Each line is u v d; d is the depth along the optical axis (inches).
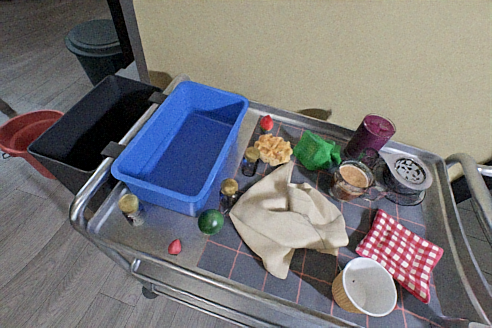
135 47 31.23
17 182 57.78
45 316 43.88
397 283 19.35
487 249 59.59
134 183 17.58
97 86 26.00
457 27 20.22
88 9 109.28
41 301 44.99
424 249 20.40
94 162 28.90
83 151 26.75
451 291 19.55
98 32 64.47
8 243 50.14
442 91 23.93
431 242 21.75
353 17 21.57
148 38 29.72
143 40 30.15
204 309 38.51
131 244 19.24
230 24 25.44
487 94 23.26
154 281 28.06
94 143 28.02
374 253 19.69
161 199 19.43
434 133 27.56
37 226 52.29
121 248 17.97
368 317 17.75
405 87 24.75
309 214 20.91
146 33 29.27
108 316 44.21
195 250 19.44
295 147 25.98
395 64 23.41
